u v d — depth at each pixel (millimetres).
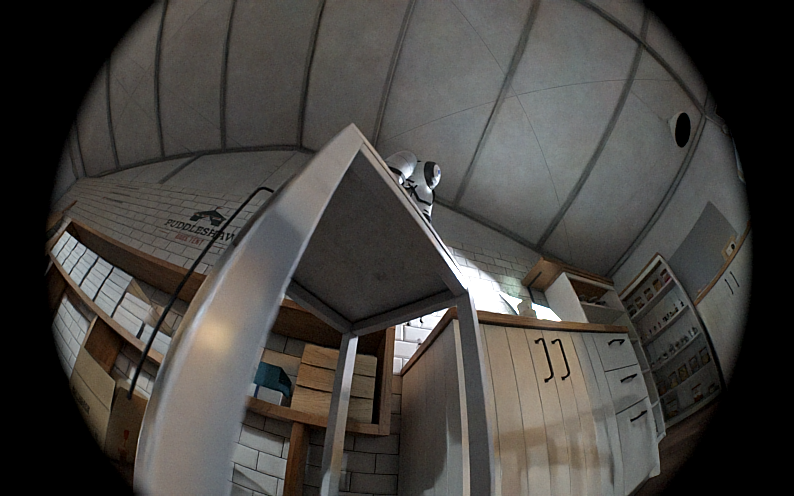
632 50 802
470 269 1790
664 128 1080
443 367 655
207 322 76
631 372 651
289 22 1664
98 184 1183
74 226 550
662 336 1295
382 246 470
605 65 1117
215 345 75
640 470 275
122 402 311
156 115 1626
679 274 1257
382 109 2325
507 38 1430
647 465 278
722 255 641
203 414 56
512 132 2033
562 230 2409
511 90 1772
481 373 373
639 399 540
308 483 602
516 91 1757
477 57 1673
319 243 470
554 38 1217
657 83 838
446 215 2633
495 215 2671
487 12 1302
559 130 1793
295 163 2697
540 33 1249
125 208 1183
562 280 1627
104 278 550
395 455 788
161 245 1129
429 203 988
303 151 2965
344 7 1609
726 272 451
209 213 1485
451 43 1658
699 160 844
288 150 2943
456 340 630
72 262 412
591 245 2322
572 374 611
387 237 453
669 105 880
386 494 643
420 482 522
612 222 2031
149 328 570
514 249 2516
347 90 2328
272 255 122
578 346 709
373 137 2563
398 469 739
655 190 1523
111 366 463
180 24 900
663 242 1529
